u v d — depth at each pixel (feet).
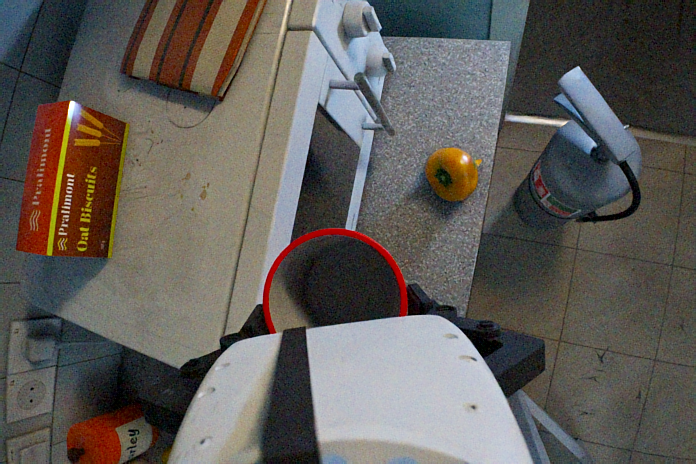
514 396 3.617
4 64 1.432
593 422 4.027
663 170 4.036
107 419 1.991
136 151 1.306
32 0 1.468
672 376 3.814
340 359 0.397
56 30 1.621
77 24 1.714
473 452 0.246
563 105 2.360
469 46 1.869
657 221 4.018
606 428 3.976
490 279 4.526
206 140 1.215
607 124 2.135
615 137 2.131
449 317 0.569
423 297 0.651
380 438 0.209
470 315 4.557
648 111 4.130
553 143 2.637
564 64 4.467
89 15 1.482
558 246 4.329
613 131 2.130
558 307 4.270
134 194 1.289
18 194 1.617
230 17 1.160
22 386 1.709
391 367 0.369
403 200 1.902
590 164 2.487
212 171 1.196
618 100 4.245
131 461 2.187
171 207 1.233
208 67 1.169
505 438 0.263
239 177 1.164
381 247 0.675
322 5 1.165
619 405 3.961
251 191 1.166
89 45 1.456
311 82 1.194
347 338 0.459
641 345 3.955
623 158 2.138
